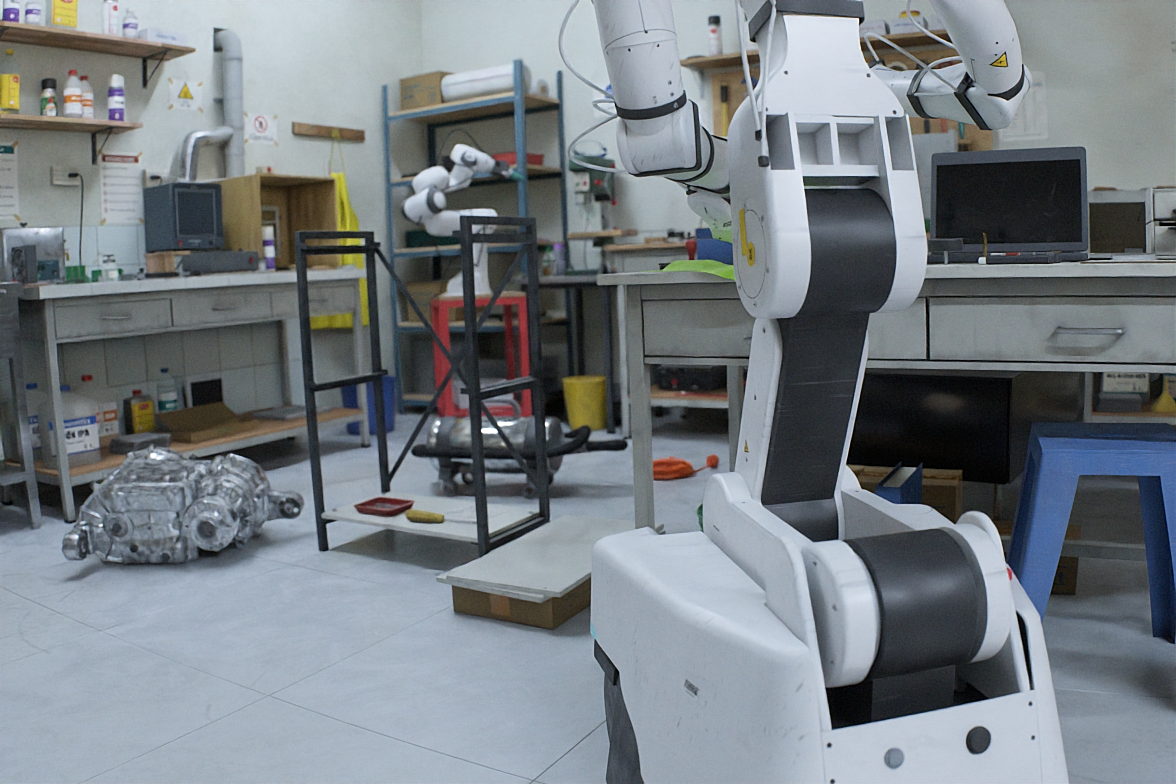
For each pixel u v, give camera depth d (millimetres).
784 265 1047
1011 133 3796
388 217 5010
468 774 1380
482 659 1827
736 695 963
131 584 2284
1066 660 1637
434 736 1506
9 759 1339
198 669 1767
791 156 1066
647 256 3989
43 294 2754
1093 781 1215
